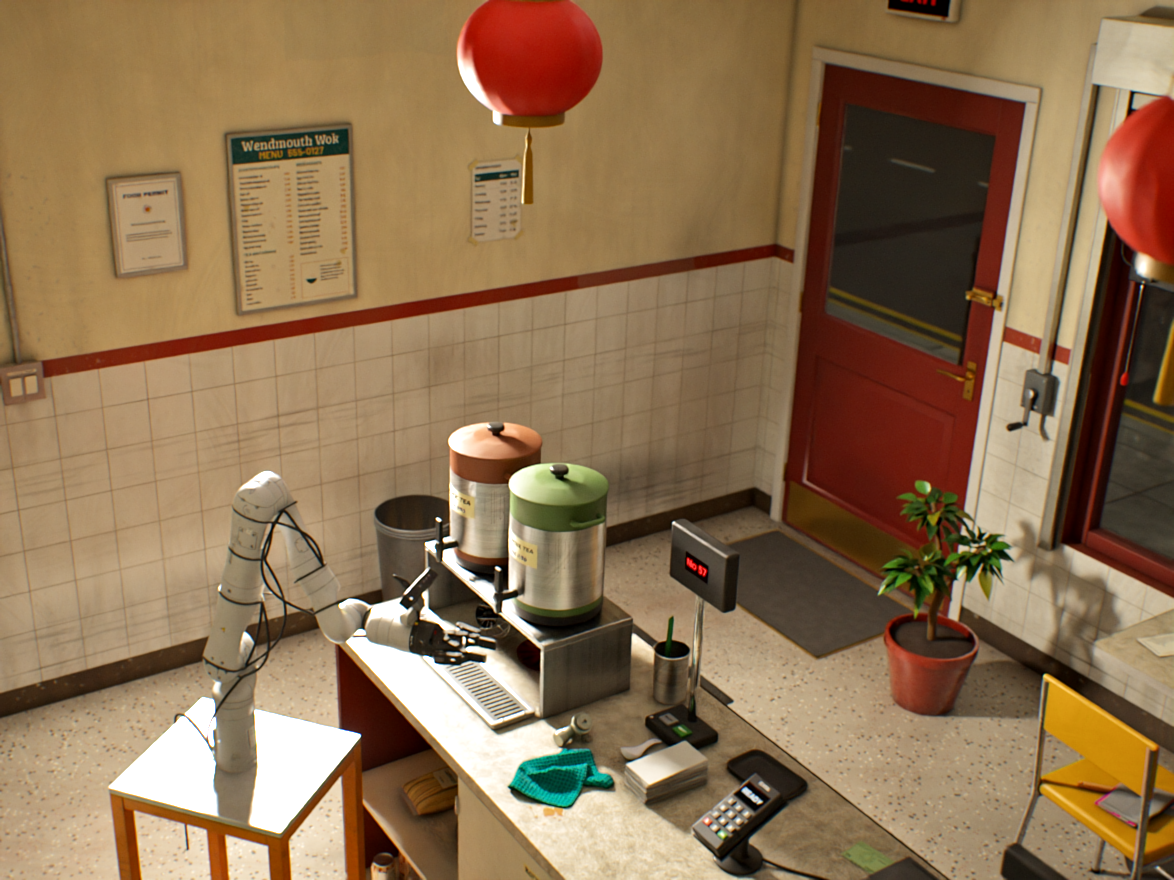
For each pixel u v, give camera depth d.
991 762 4.713
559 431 5.720
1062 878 2.179
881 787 4.571
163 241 4.528
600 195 5.431
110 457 4.694
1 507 4.546
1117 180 1.719
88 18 4.184
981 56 4.914
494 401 5.488
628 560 5.978
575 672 3.241
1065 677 5.124
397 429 5.284
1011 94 4.822
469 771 3.048
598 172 5.389
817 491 6.107
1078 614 5.018
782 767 3.075
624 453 5.956
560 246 5.409
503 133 5.100
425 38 4.804
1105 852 4.301
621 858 2.799
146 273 4.531
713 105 5.585
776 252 6.032
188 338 4.702
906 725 4.900
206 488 4.929
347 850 3.431
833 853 2.830
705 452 6.219
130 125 4.358
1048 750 4.785
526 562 3.190
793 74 5.734
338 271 4.909
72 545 4.726
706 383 6.080
